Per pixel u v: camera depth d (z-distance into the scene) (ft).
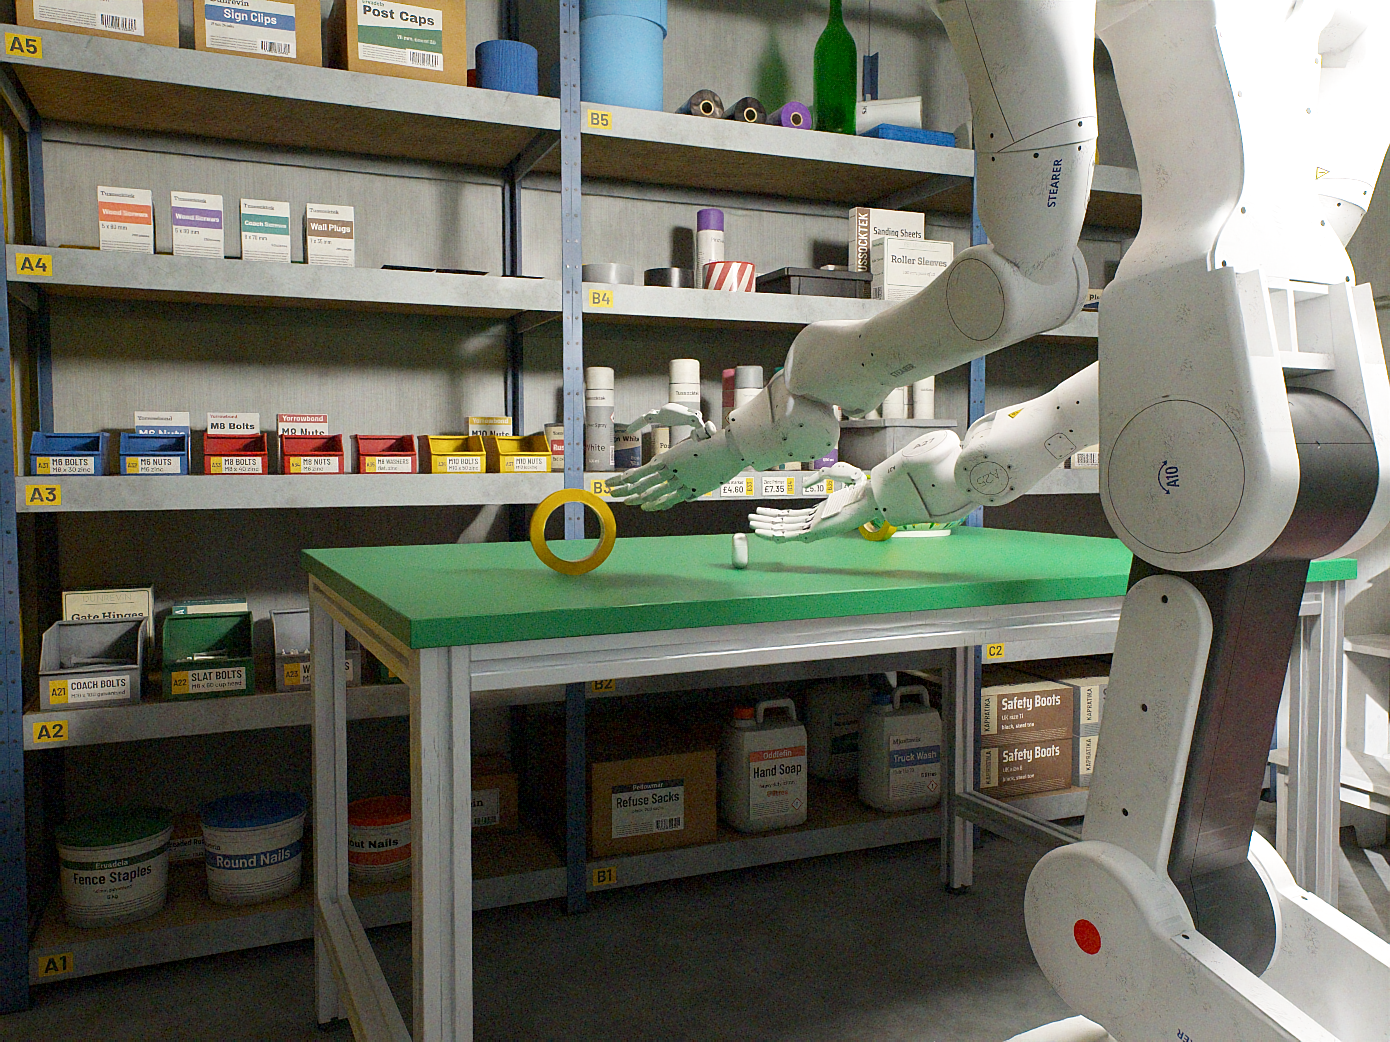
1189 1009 3.007
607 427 8.367
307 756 8.324
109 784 7.832
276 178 8.045
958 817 7.729
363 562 5.209
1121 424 3.133
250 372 8.041
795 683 9.880
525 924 7.296
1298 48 3.142
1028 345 10.588
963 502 4.411
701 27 9.230
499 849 7.773
